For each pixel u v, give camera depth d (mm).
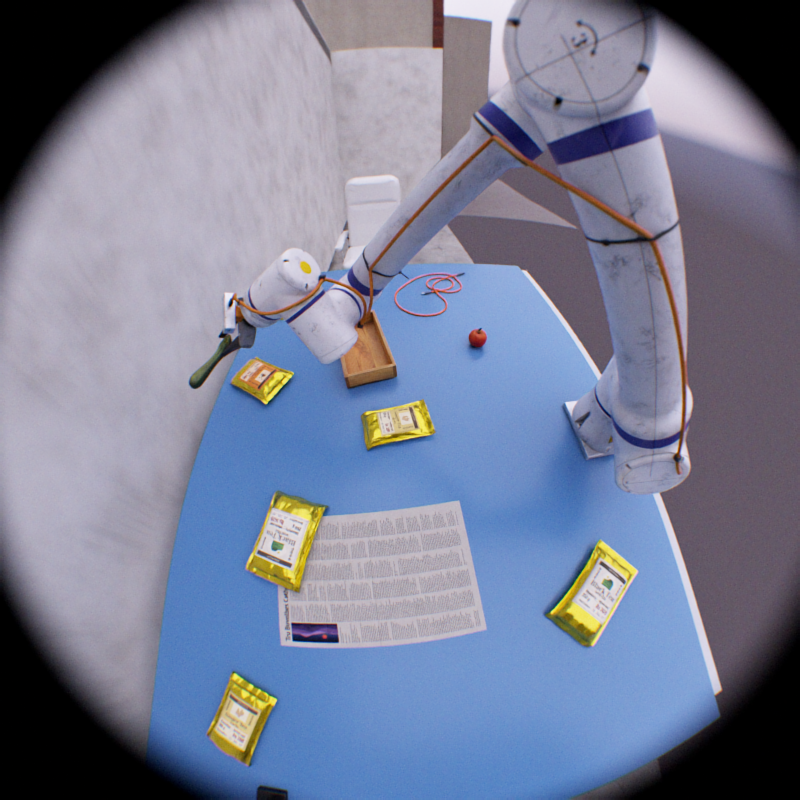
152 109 376
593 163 165
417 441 713
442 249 3594
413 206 395
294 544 505
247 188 1094
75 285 322
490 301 1130
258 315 498
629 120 120
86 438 365
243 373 821
